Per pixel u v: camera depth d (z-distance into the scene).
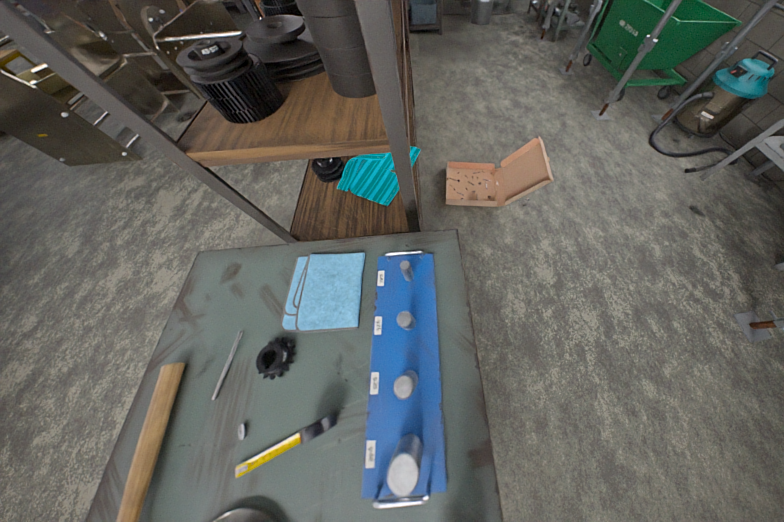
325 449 0.348
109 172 1.764
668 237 1.473
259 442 0.351
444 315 0.453
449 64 2.640
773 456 0.906
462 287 0.482
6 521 0.786
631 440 0.953
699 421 0.980
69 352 1.110
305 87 0.604
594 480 0.890
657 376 1.075
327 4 0.412
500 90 2.360
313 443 0.351
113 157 1.781
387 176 1.041
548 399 1.035
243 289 0.477
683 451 0.929
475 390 0.389
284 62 0.586
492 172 1.761
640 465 0.910
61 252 1.401
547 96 2.309
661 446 0.940
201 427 0.359
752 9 1.737
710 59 2.062
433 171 1.768
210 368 0.402
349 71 0.519
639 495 0.862
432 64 2.638
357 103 0.566
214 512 0.308
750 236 1.475
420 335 0.423
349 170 1.056
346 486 0.326
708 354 1.120
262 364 0.386
